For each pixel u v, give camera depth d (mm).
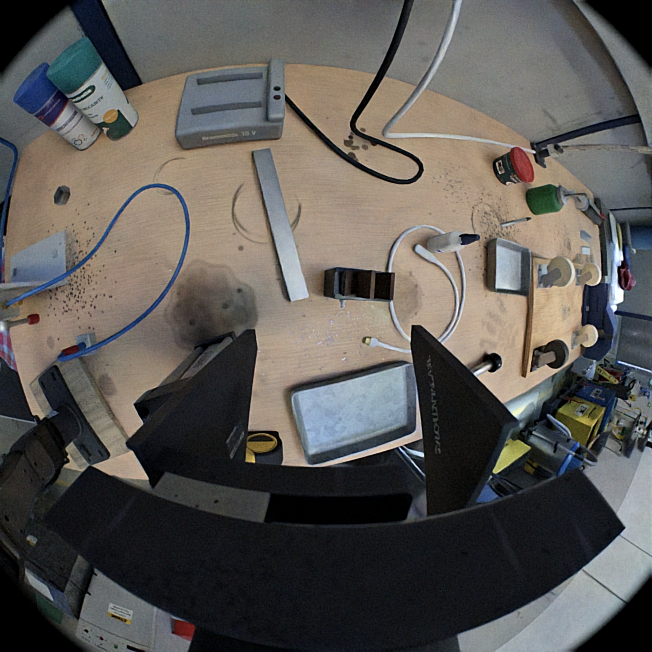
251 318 324
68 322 246
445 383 69
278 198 292
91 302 256
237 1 104
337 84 293
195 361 224
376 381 382
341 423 379
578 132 273
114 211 247
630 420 1784
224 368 78
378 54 247
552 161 458
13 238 171
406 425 407
